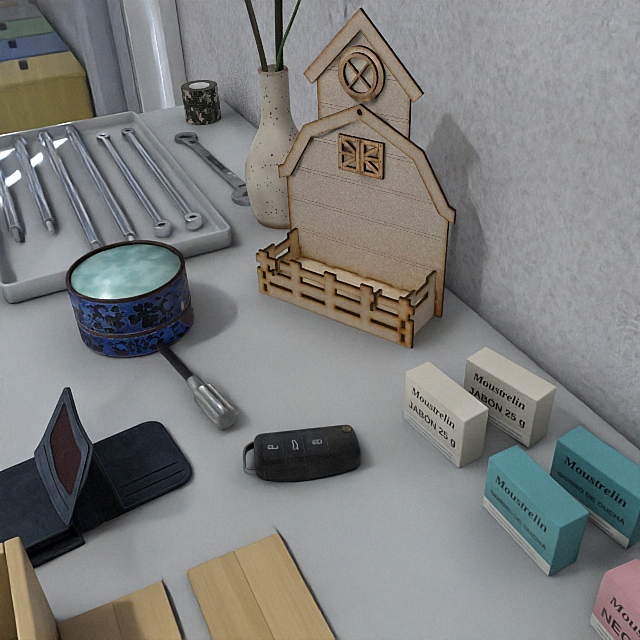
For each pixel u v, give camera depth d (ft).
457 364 1.923
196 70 4.127
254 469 1.598
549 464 1.622
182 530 1.512
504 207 1.883
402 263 2.080
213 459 1.675
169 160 3.010
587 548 1.438
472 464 1.631
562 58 1.551
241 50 3.355
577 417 1.742
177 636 1.300
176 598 1.382
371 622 1.325
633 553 1.424
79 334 2.102
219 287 2.281
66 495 1.499
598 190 1.565
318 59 1.888
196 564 1.442
